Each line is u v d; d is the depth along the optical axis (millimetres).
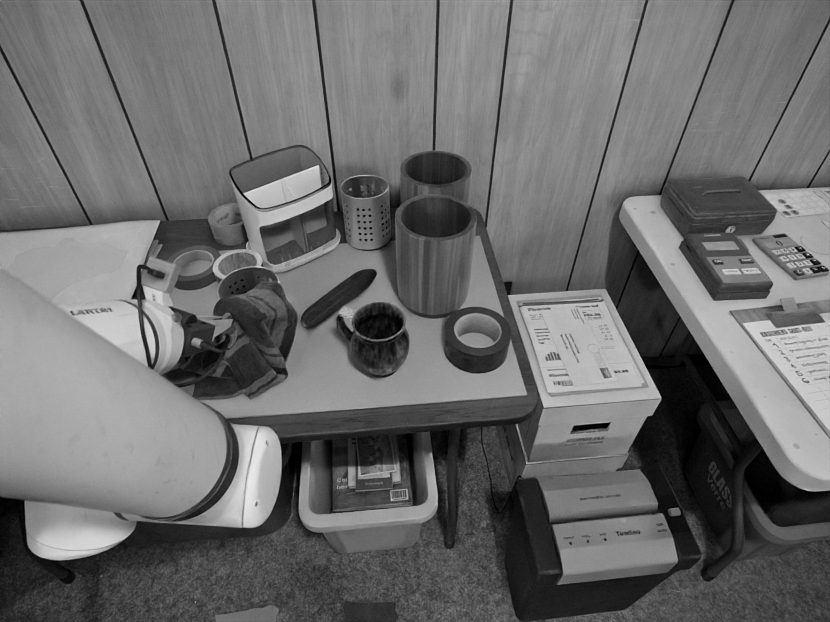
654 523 1049
